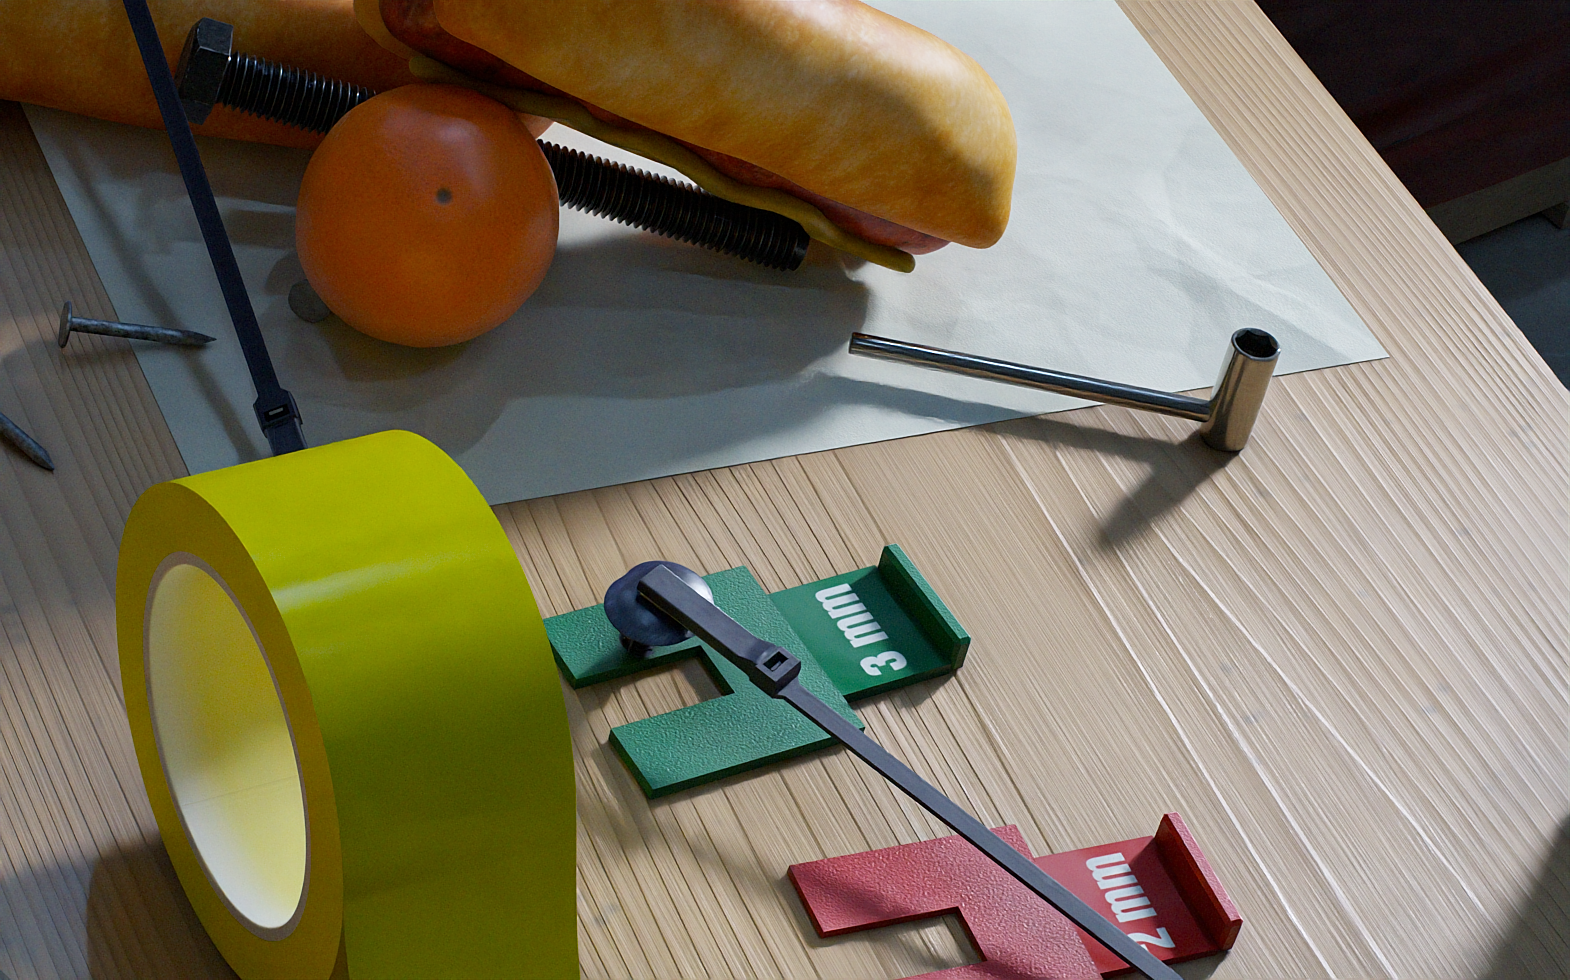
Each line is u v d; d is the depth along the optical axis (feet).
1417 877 2.554
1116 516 2.759
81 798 2.387
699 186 2.793
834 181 2.744
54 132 2.848
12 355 2.666
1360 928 2.510
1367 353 2.948
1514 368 2.971
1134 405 2.821
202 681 2.335
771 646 2.500
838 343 2.839
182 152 2.704
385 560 2.148
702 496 2.694
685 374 2.782
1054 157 3.053
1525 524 2.838
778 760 2.522
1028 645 2.646
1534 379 2.966
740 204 2.852
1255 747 2.615
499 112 2.640
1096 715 2.609
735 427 2.751
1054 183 3.029
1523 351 2.989
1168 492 2.789
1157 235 3.005
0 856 2.341
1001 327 2.887
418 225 2.590
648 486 2.691
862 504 2.719
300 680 2.104
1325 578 2.753
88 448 2.614
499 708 2.144
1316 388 2.907
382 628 2.125
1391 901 2.533
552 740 2.161
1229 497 2.797
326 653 2.107
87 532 2.556
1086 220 3.002
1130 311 2.930
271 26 2.789
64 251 2.755
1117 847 2.515
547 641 2.163
